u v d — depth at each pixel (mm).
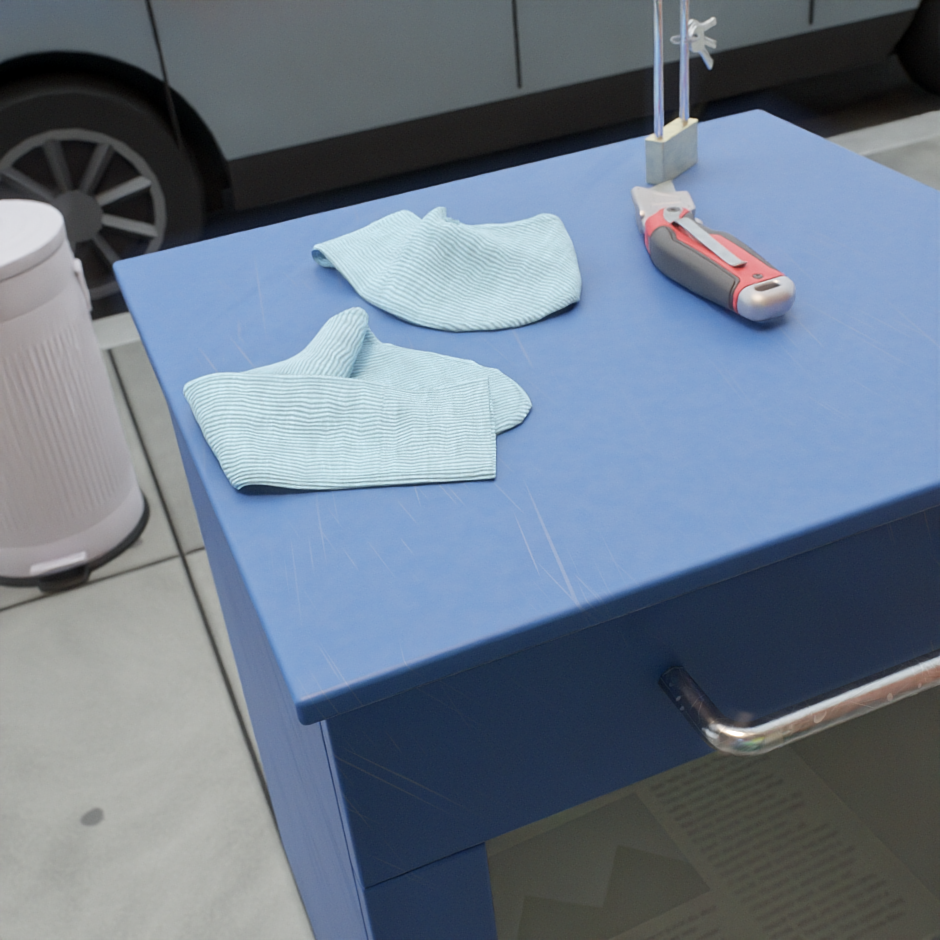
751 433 488
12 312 1878
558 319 584
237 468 485
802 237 634
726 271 566
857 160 714
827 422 489
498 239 611
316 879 698
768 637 477
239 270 668
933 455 463
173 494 2310
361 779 432
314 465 489
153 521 2243
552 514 456
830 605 481
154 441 2478
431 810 453
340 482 482
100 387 2074
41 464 2007
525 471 481
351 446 500
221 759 1736
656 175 709
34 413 1964
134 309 640
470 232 608
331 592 430
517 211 699
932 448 467
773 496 452
